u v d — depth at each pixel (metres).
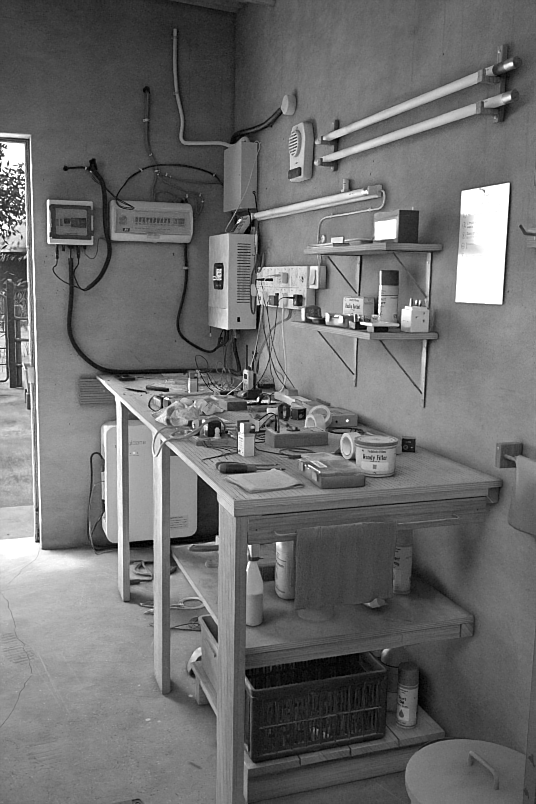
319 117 3.036
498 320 2.013
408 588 2.296
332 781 2.206
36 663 2.879
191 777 2.239
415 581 2.392
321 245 2.629
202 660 2.613
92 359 4.008
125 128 3.893
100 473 4.108
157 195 3.991
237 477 1.957
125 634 3.126
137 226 3.915
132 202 3.883
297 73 3.232
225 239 3.716
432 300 2.309
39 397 3.949
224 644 1.916
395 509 1.925
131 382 3.750
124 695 2.670
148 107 3.898
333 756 2.166
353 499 1.881
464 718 2.221
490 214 2.023
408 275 2.435
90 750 2.358
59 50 3.742
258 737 2.091
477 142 2.075
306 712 2.135
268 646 1.959
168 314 4.101
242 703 1.867
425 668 2.416
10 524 4.478
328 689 2.147
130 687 2.722
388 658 2.355
